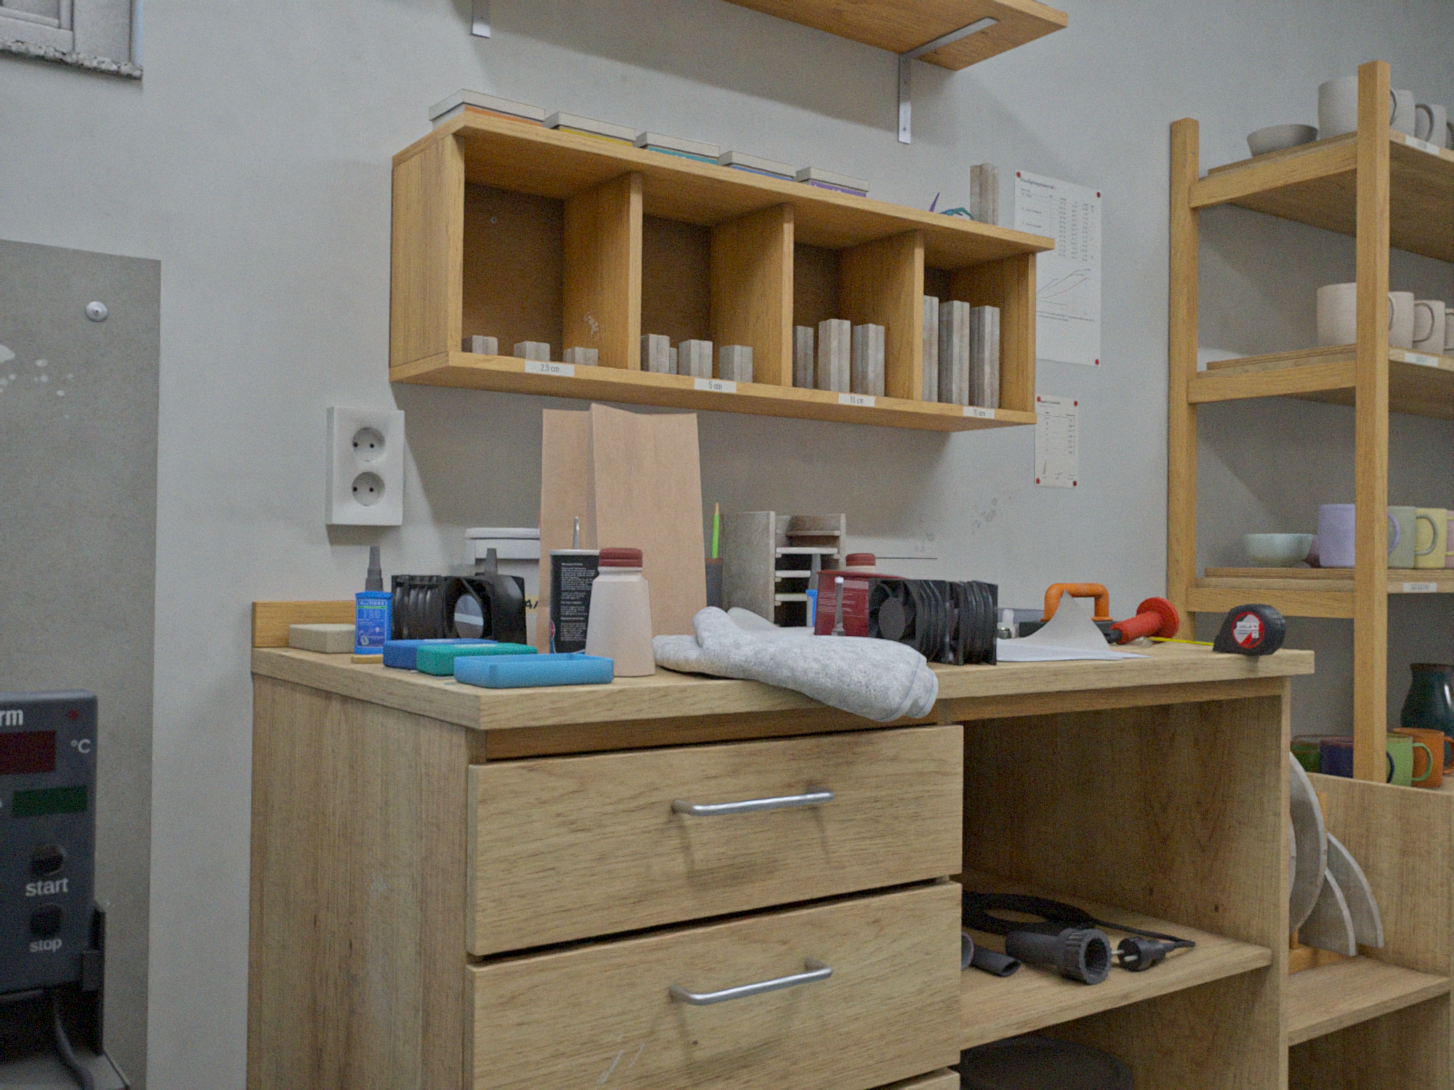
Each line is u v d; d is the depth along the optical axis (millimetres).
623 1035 1076
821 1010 1192
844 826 1208
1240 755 1675
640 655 1154
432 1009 1059
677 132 1790
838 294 1938
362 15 1543
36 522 1319
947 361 1902
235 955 1458
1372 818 1951
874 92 1990
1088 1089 1693
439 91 1597
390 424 1535
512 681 1035
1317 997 1768
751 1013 1148
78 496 1341
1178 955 1603
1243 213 2513
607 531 1289
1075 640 1643
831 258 1933
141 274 1376
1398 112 2274
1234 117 2498
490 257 1627
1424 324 2342
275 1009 1381
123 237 1396
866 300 1888
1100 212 2279
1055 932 1675
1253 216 2531
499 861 1014
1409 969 1897
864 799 1222
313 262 1510
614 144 1503
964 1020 1366
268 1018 1399
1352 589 2132
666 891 1100
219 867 1448
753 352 1729
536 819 1032
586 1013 1056
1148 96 2354
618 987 1073
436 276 1450
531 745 1052
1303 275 2624
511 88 1651
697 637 1213
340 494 1501
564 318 1679
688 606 1379
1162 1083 1759
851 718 1240
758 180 1617
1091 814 1861
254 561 1471
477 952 1004
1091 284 2265
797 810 1178
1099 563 2275
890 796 1240
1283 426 2584
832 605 1406
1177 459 2361
